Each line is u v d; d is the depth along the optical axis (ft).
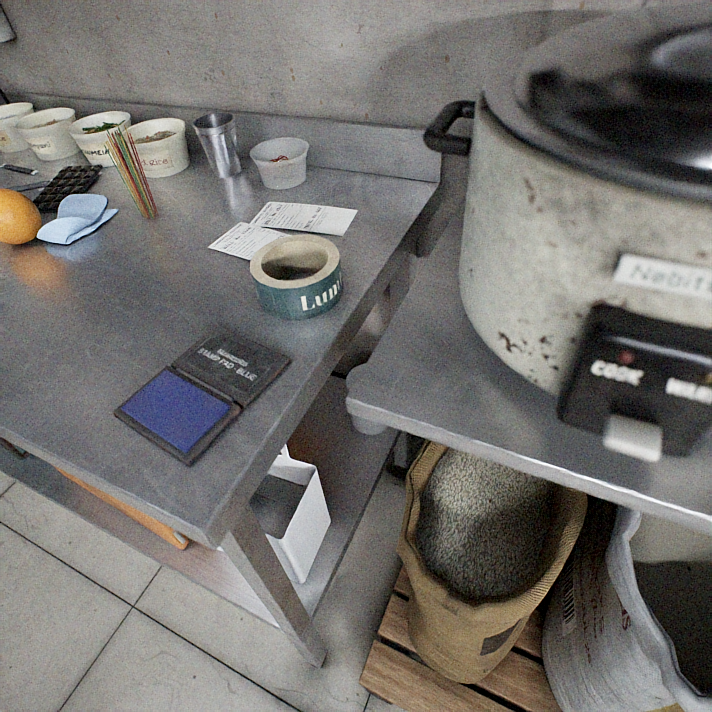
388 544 3.884
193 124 2.491
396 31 2.048
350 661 3.315
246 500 1.367
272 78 2.460
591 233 0.880
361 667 3.283
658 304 0.881
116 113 3.002
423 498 2.489
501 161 1.005
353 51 2.186
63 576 3.904
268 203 2.399
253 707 3.168
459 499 2.455
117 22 2.640
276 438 1.443
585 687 2.294
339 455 3.408
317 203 2.358
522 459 1.203
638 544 2.129
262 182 2.580
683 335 0.860
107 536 4.125
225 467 1.321
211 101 2.729
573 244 0.920
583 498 2.061
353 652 3.352
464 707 2.843
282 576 2.082
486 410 1.308
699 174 0.754
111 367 1.644
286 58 2.352
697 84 0.800
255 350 1.613
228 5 2.295
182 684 3.294
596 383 0.972
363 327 3.520
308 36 2.229
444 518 2.389
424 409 1.328
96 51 2.846
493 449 1.229
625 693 1.938
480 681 2.928
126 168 2.187
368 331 3.527
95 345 1.734
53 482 3.434
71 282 2.043
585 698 2.336
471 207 1.238
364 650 3.356
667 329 0.874
